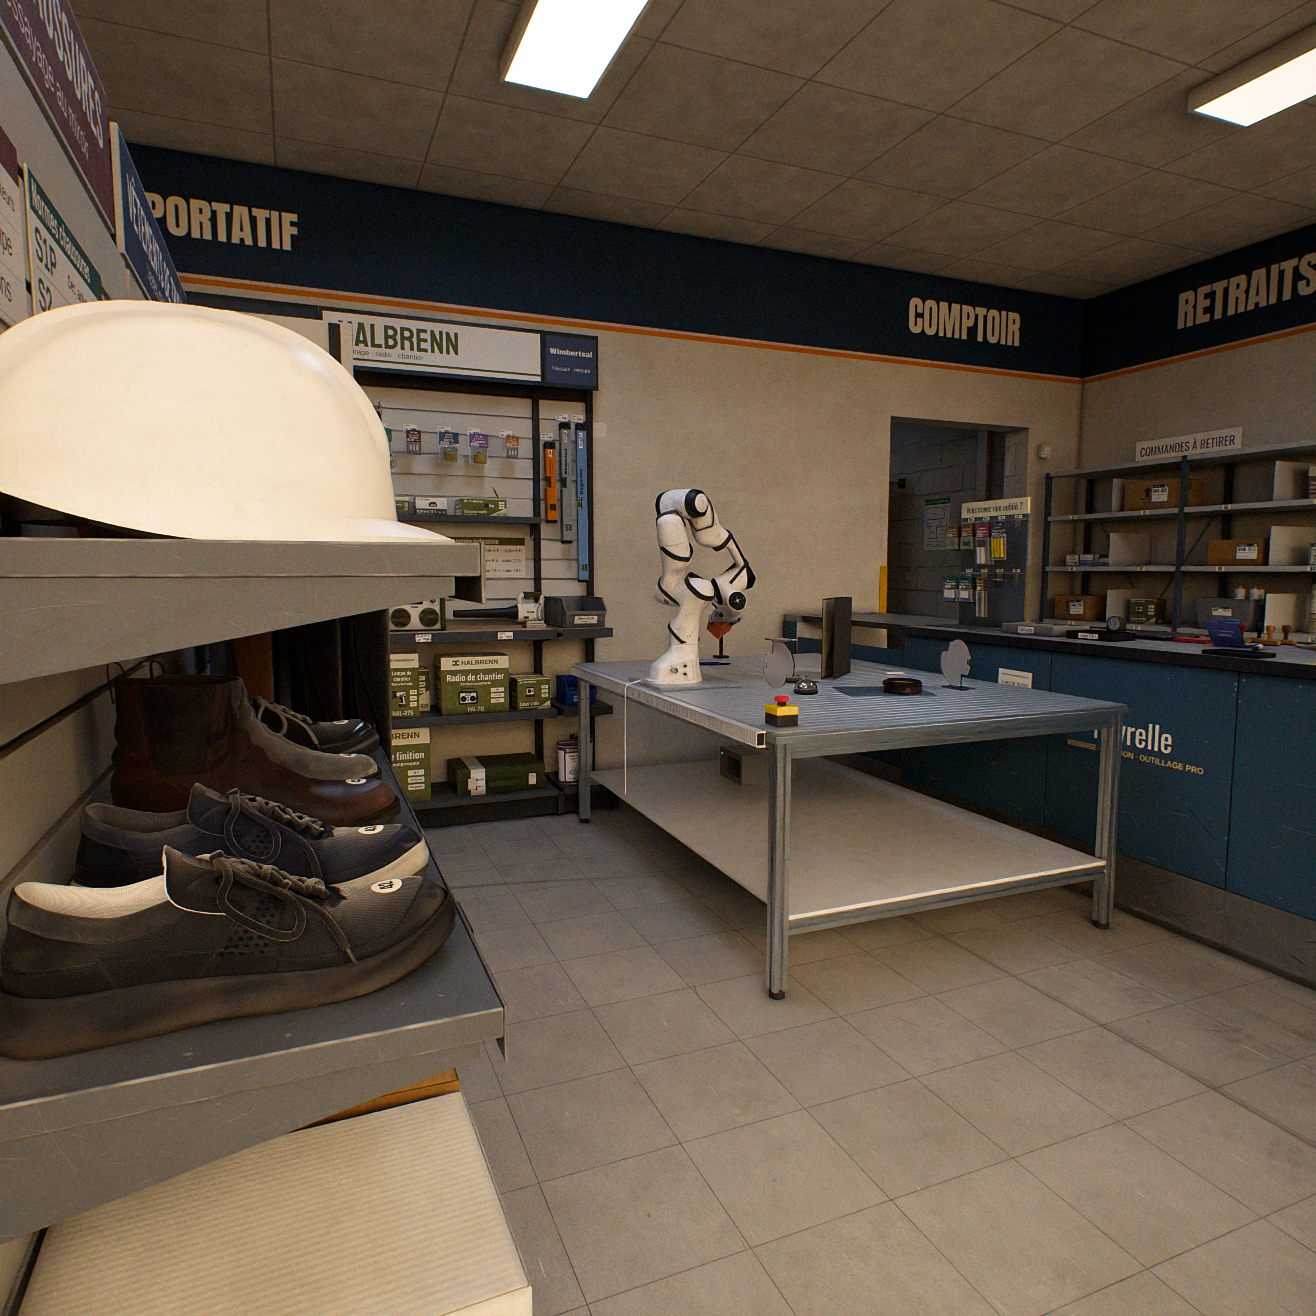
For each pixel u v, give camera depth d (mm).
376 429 621
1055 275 5214
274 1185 746
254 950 588
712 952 2674
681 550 3144
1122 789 2979
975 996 2400
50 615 478
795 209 4260
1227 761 2637
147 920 559
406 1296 633
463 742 4365
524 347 4104
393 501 635
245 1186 744
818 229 4511
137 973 558
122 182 1328
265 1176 757
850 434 5092
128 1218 708
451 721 3897
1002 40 2897
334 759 1149
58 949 539
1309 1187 1659
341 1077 562
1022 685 3373
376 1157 782
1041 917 2945
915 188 4024
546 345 4144
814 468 5017
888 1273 1456
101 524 658
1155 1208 1605
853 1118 1867
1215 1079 2010
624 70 3073
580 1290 1421
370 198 3974
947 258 4931
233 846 743
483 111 3350
